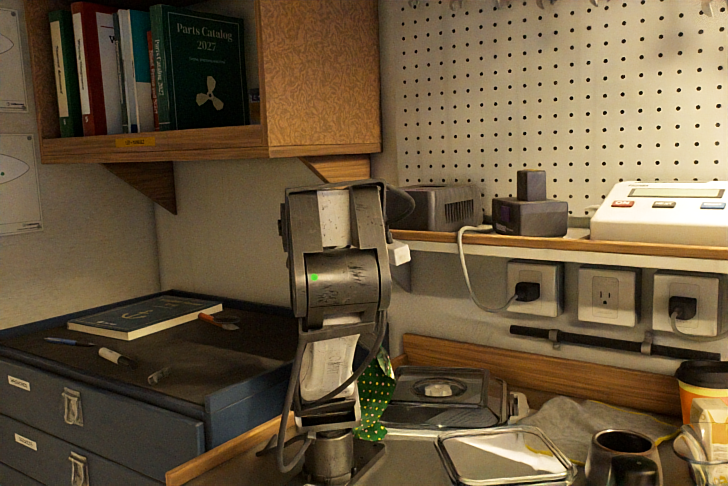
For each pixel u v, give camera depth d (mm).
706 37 902
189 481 857
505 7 1063
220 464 900
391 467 873
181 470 845
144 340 1321
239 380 1070
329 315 655
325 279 604
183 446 970
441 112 1158
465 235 934
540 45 1038
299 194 633
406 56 1184
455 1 1090
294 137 1058
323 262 611
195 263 1643
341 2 1135
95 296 1591
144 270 1699
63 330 1421
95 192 1576
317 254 619
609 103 989
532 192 946
